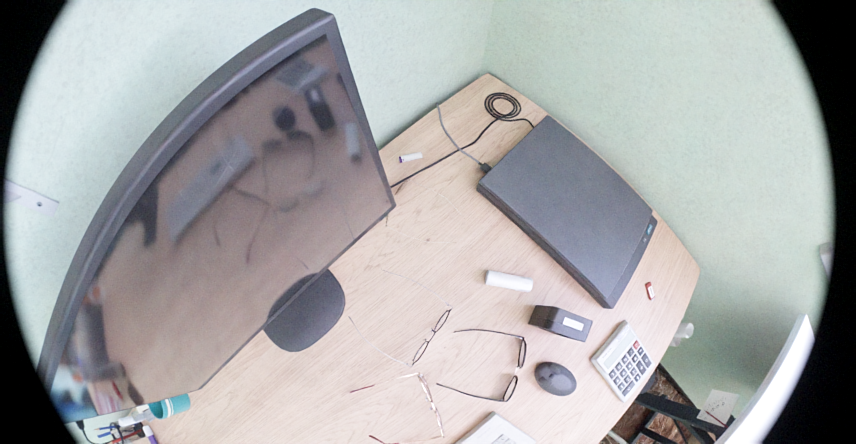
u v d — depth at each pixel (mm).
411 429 372
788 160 134
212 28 168
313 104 148
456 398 392
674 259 446
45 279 99
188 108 89
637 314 416
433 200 517
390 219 508
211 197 132
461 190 522
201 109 91
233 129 115
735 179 260
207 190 126
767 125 151
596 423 343
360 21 305
